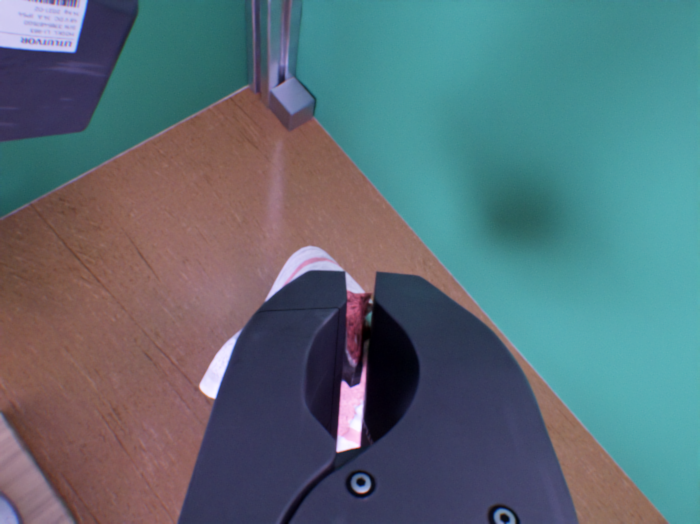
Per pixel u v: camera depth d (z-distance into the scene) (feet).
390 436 0.290
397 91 1.428
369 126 1.659
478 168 1.350
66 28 0.460
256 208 1.770
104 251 1.622
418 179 1.616
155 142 1.783
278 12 1.496
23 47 0.454
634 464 1.616
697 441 1.311
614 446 1.646
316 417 0.433
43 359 1.484
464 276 1.756
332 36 1.518
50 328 1.516
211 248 1.691
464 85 1.207
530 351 1.707
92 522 1.372
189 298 1.622
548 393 1.740
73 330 1.526
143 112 1.647
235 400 0.306
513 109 1.132
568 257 1.280
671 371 1.233
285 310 0.408
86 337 1.526
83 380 1.485
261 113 1.904
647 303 1.162
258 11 1.555
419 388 0.326
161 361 1.542
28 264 1.566
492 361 0.356
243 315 1.636
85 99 0.553
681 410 1.288
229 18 1.566
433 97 1.321
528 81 1.054
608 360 1.402
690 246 0.986
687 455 1.378
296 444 0.281
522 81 1.066
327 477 0.264
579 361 1.515
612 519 1.636
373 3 1.287
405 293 0.460
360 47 1.441
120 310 1.570
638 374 1.337
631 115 0.920
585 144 1.036
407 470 0.271
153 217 1.690
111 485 1.409
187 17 1.446
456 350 0.366
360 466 0.271
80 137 1.543
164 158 1.769
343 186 1.864
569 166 1.103
